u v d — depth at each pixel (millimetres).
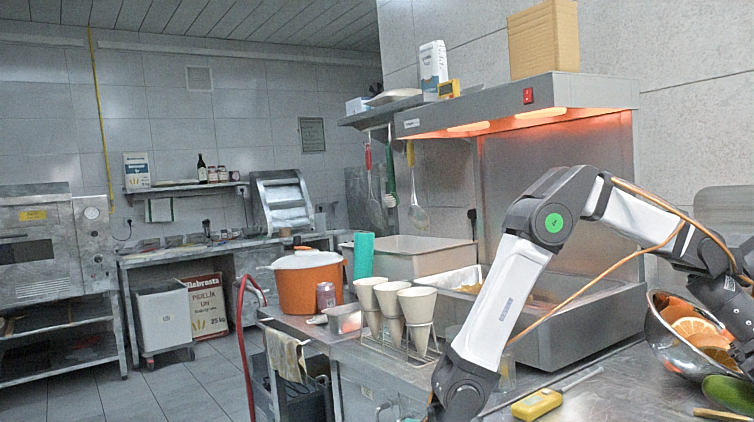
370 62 5909
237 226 5100
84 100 4312
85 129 4321
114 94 4440
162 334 3868
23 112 4075
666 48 1225
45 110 4157
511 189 1564
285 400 1912
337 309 1549
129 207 4531
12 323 3544
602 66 1368
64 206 3426
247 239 4717
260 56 5148
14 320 3661
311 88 5530
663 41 1229
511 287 671
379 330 1388
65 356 3750
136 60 4533
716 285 724
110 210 4445
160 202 4600
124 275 3865
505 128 1522
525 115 1211
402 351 1269
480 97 1190
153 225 4649
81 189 4315
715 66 1142
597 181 670
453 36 1833
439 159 1983
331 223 5715
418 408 1106
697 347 896
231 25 4589
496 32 1663
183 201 4795
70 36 4244
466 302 1232
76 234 3446
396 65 2140
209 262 4949
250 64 5133
